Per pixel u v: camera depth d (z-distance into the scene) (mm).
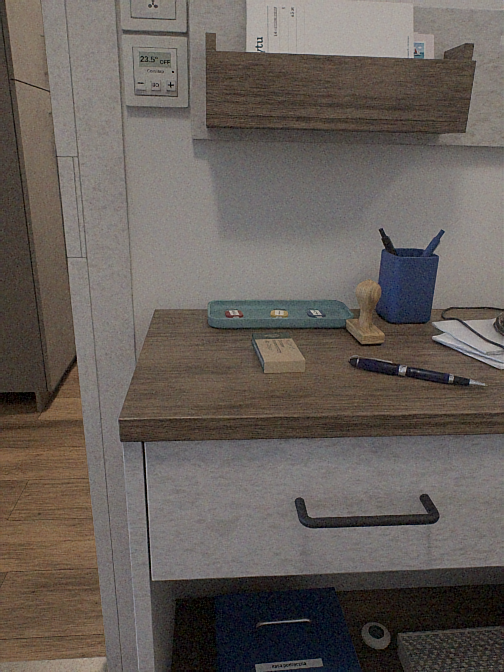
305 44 638
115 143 684
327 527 483
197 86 662
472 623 895
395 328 702
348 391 517
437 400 502
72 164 689
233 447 488
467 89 622
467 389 527
